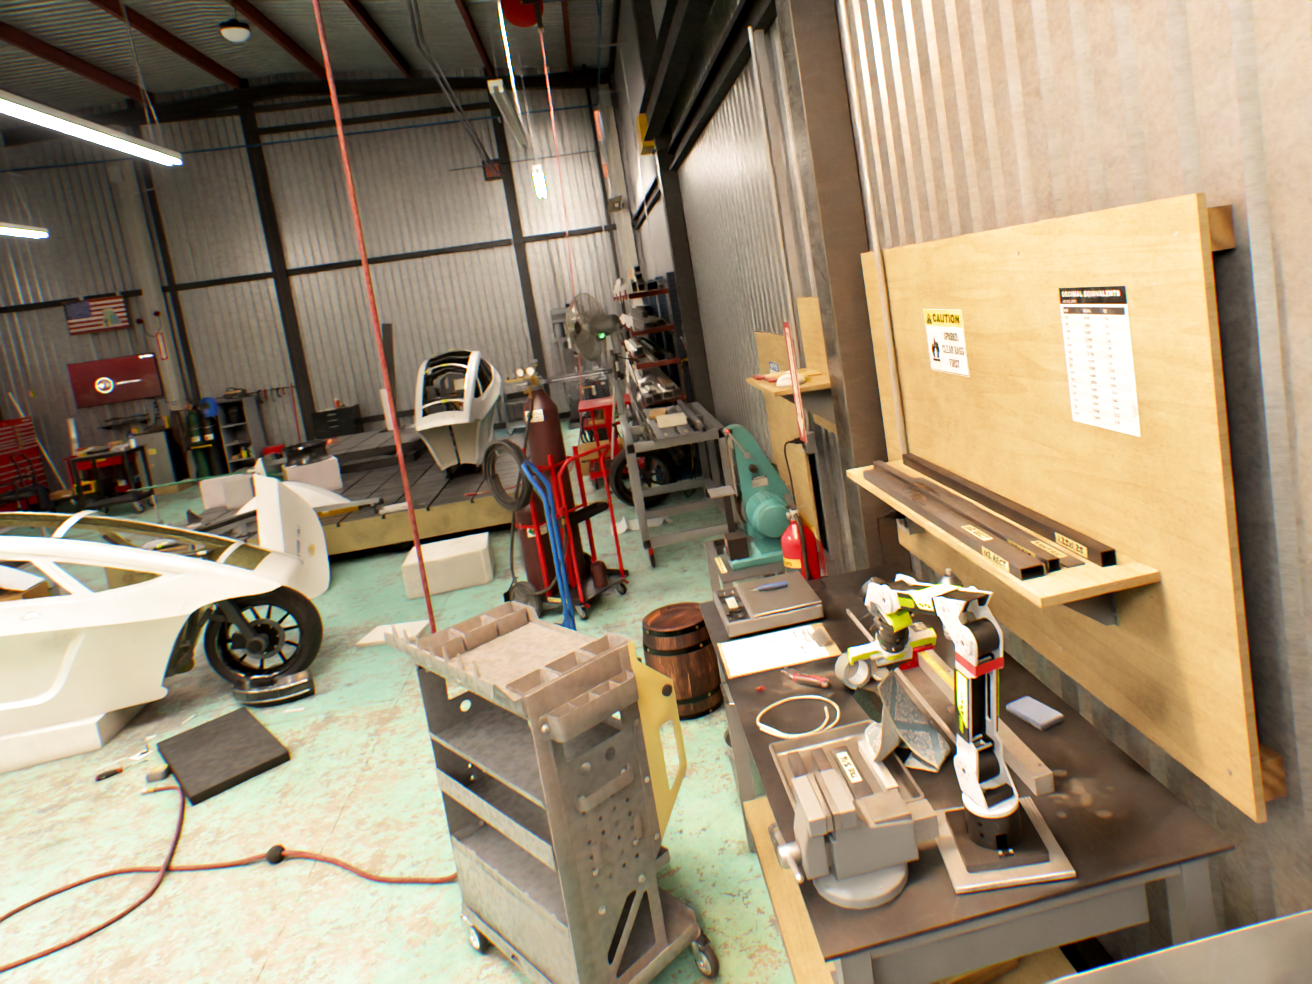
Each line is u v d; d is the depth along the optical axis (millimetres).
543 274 14125
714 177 5934
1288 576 1302
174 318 13252
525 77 13699
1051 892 1336
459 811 2569
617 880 2197
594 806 2114
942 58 2155
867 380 2982
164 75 12265
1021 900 1329
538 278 14136
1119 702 1697
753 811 2734
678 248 7922
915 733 1746
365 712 4321
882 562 3042
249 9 10330
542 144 13969
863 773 1717
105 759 4252
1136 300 1436
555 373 14298
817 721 1951
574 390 13093
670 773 3366
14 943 2995
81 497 11268
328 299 13602
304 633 4787
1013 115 1866
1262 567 1340
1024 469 1941
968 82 2040
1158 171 1428
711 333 7461
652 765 2292
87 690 4394
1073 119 1644
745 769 2788
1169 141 1390
